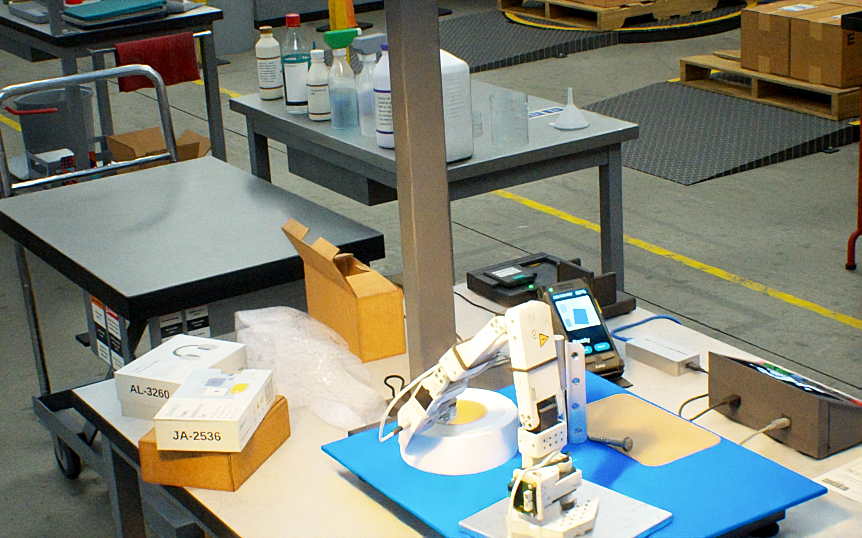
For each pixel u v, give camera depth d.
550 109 3.969
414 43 2.148
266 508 2.153
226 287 3.433
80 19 5.350
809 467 2.168
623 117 7.338
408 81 2.158
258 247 3.570
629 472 2.060
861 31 5.077
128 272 3.462
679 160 6.685
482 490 2.038
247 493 2.198
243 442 2.187
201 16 5.526
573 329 2.468
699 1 9.351
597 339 2.467
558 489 1.886
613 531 1.891
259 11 10.107
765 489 1.994
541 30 9.207
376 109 3.706
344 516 2.118
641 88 7.729
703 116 7.194
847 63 6.904
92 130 6.789
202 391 2.260
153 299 3.349
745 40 7.361
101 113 6.635
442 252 2.258
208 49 5.603
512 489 1.858
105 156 5.961
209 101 5.664
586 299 2.502
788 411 2.209
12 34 5.766
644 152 6.840
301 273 3.523
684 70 7.679
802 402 2.180
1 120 8.222
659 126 7.144
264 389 2.279
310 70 3.986
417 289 2.254
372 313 2.590
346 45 3.869
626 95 7.654
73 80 4.206
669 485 2.020
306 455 2.299
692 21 9.163
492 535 1.900
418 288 2.253
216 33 9.420
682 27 9.053
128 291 3.346
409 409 2.034
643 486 2.021
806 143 6.695
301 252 2.714
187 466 2.214
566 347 2.106
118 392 2.457
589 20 9.296
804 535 1.997
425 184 2.214
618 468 2.072
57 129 6.656
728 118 7.120
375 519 2.105
